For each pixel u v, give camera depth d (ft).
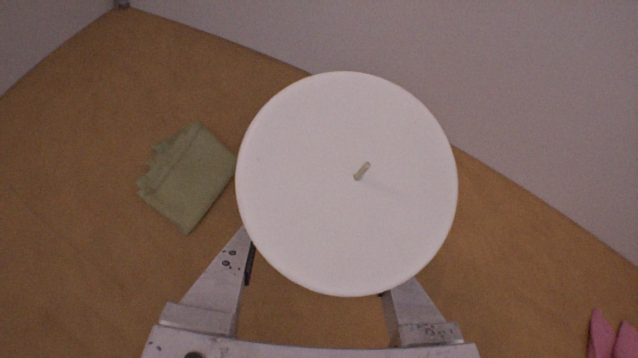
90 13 1.549
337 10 1.318
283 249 0.279
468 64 1.251
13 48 1.121
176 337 0.276
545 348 1.136
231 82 1.540
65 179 1.072
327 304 1.091
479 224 1.427
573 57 0.957
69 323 0.811
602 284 1.419
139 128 1.285
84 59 1.424
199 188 1.153
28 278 0.831
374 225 0.292
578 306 1.298
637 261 1.555
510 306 1.226
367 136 0.306
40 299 0.812
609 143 1.125
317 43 1.514
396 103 0.316
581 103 1.079
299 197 0.289
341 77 0.314
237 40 1.693
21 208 0.948
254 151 0.291
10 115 1.132
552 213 1.606
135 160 1.203
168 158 1.193
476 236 1.386
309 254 0.281
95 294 0.896
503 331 1.154
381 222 0.294
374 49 1.412
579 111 1.113
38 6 1.146
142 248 1.033
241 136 1.383
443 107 1.500
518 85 1.199
